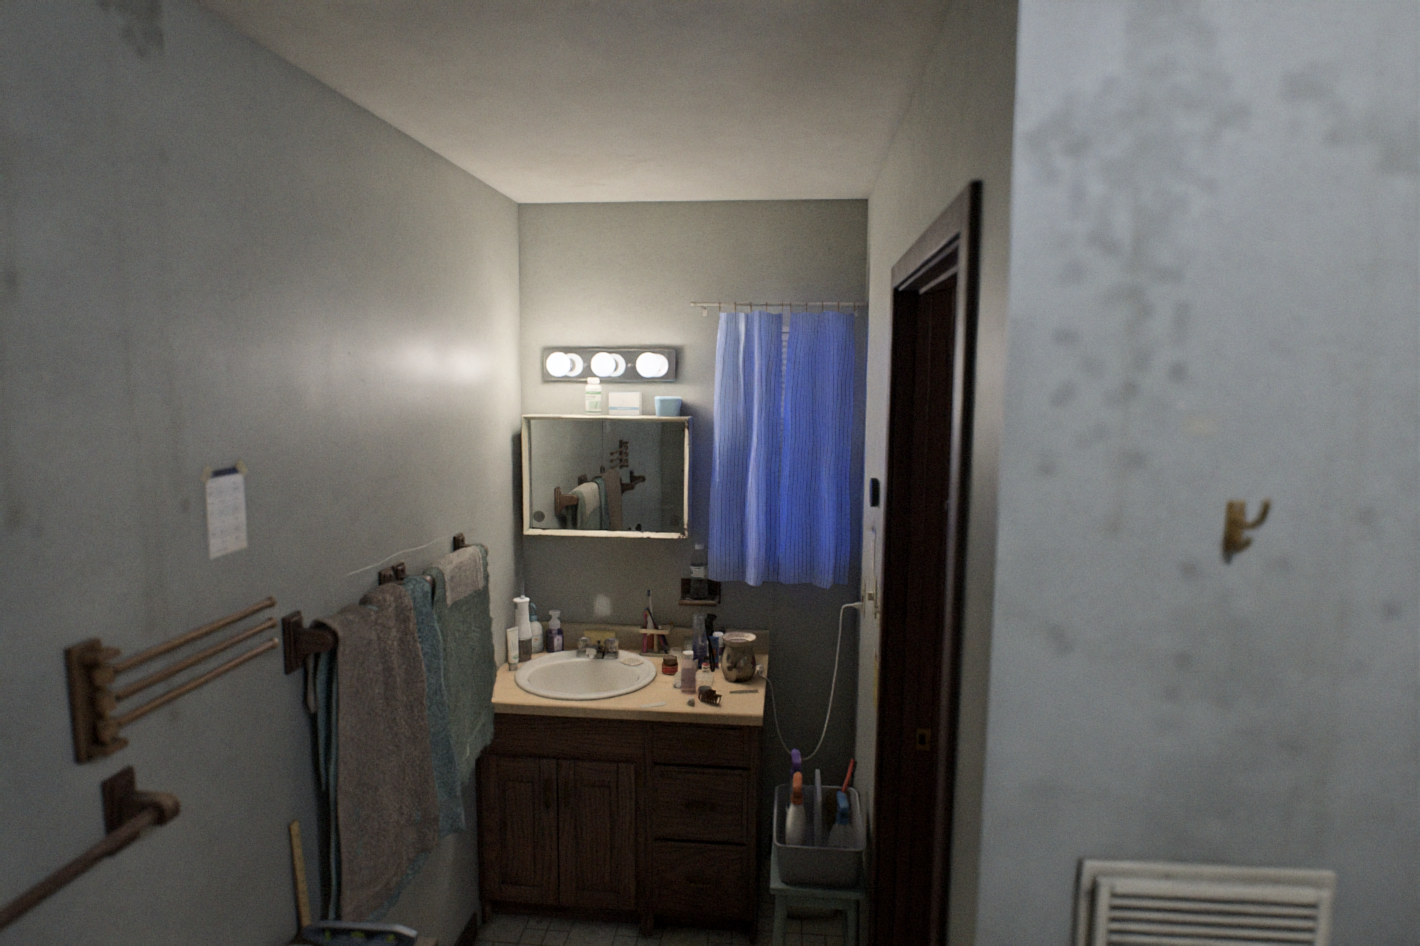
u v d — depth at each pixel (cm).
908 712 210.4
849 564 307.0
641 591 315.8
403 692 199.2
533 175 261.1
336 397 185.5
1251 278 94.2
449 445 247.6
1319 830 100.4
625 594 316.6
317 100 175.2
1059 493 99.0
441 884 246.9
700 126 208.1
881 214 245.0
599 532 303.6
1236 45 91.6
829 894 224.4
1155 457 97.5
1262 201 93.2
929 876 227.3
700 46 156.9
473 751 242.4
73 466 117.0
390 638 186.3
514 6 139.9
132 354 127.3
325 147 178.7
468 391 261.3
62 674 115.7
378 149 201.6
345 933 164.6
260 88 156.3
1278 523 96.9
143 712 125.0
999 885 105.1
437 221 236.0
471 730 242.4
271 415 162.3
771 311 299.4
